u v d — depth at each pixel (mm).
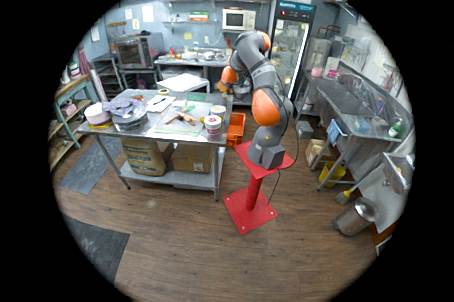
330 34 2597
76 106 2148
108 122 1161
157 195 1720
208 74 3328
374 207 1262
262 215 1606
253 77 893
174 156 1522
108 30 2767
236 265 1269
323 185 1758
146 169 1499
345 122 1373
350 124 1384
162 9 2548
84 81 2077
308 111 2702
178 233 1440
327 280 1165
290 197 1788
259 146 1010
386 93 1440
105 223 1429
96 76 2330
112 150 2180
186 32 2809
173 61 2513
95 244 1258
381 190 1448
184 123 1205
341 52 2300
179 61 2517
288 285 1156
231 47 2851
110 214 1505
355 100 1851
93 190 1686
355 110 1812
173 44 2965
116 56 2617
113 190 1716
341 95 2049
